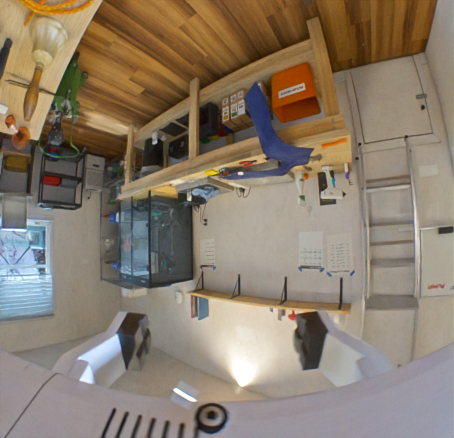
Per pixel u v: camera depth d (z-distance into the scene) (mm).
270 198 1975
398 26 977
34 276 2393
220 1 1065
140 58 1473
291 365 1740
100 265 3311
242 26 1251
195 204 2340
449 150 1026
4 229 1972
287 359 1769
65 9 239
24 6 202
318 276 1665
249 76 1464
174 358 2667
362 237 1411
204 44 1407
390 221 1329
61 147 2507
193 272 2527
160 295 2900
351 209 1526
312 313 90
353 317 1457
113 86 1739
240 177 1544
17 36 246
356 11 989
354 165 1517
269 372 1865
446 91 909
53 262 2694
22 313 2223
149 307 3059
